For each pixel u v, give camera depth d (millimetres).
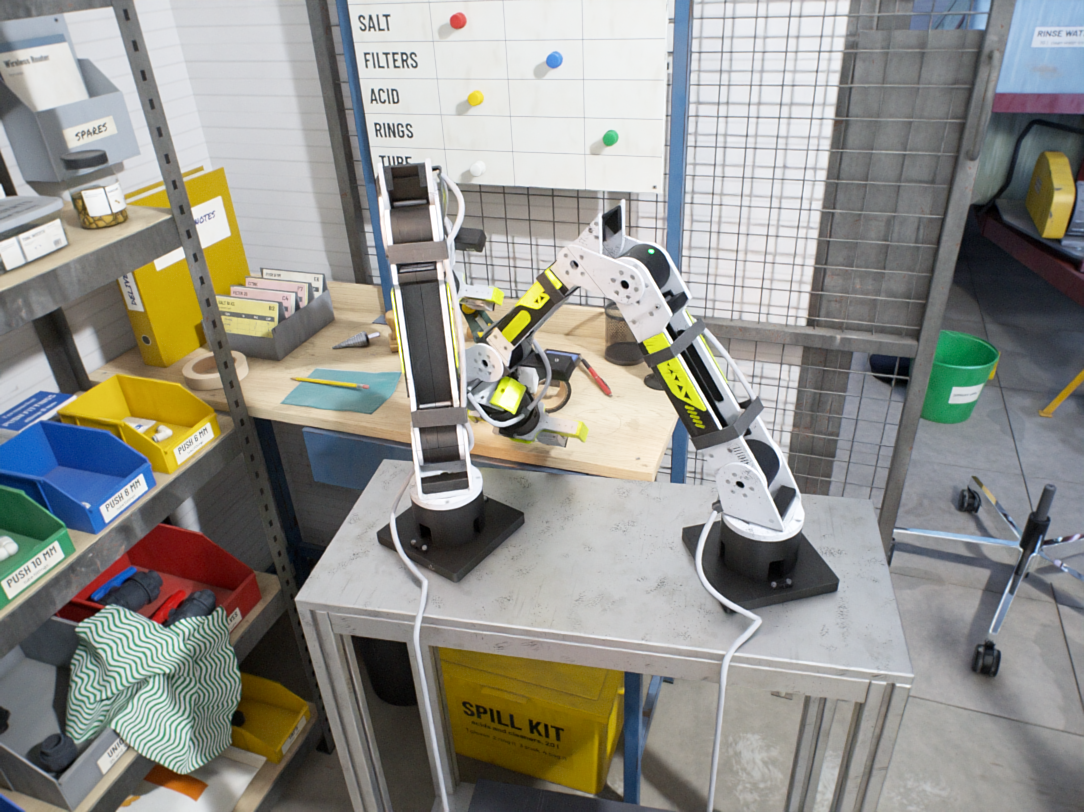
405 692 1916
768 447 918
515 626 915
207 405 1344
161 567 1624
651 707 1698
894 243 1337
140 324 1514
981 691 1900
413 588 975
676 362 870
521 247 1626
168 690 1318
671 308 860
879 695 851
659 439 1251
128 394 1401
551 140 1376
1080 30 2762
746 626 896
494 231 1629
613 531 1048
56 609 1089
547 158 1394
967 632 2056
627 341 1438
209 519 1944
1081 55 2796
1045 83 2872
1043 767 1726
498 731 1714
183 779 1511
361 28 1393
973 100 1187
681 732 1847
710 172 1420
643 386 1396
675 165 1336
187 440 1295
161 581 1563
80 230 1147
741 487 907
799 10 1249
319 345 1605
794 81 1301
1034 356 3273
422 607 939
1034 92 2897
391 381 1449
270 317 1549
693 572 974
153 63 1607
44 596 1069
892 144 1277
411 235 899
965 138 1215
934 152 1262
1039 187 3023
